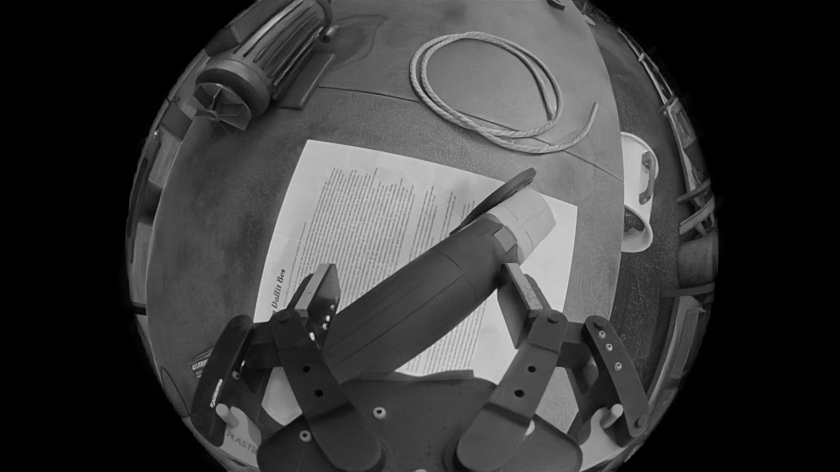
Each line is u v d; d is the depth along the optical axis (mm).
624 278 1103
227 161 255
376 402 60
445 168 255
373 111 265
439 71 276
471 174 255
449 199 251
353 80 272
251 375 80
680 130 996
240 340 72
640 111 1290
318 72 262
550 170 260
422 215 248
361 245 243
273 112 265
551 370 60
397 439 50
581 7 1518
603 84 288
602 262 247
